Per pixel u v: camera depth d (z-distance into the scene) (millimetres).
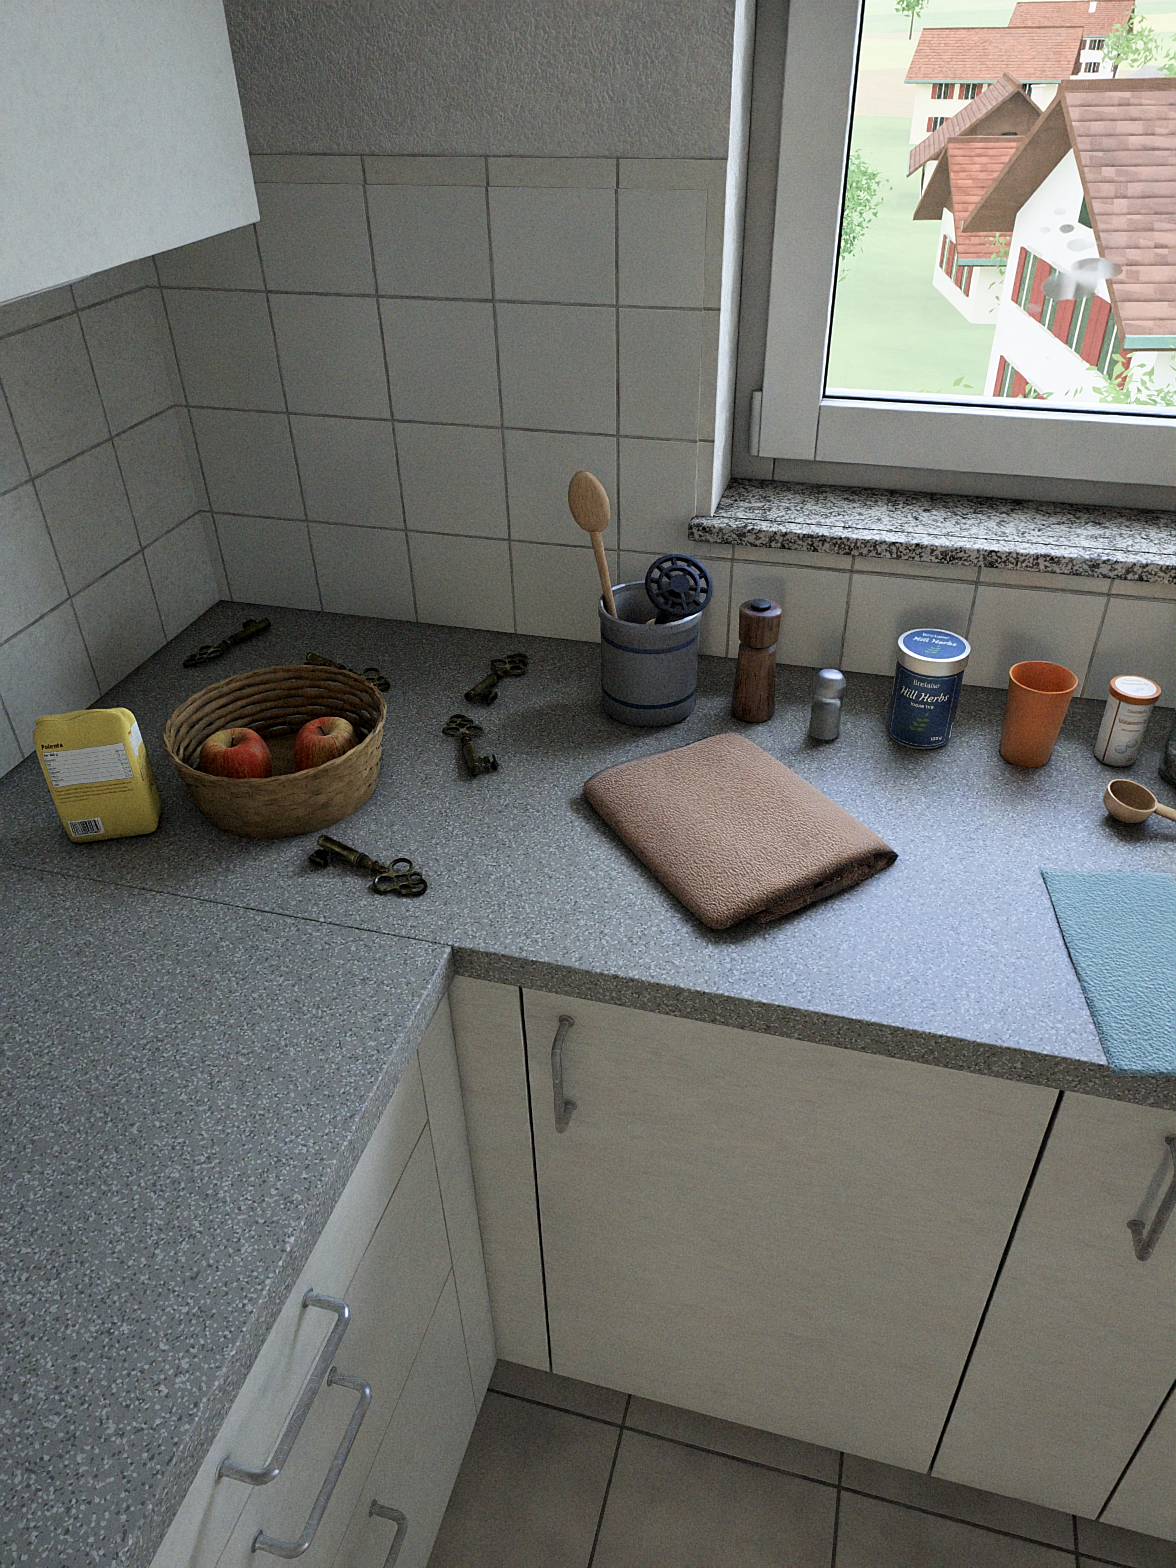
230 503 1550
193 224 943
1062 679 1235
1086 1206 1033
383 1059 922
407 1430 1172
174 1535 721
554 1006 1074
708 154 1158
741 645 1308
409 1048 962
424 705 1391
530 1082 1151
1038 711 1205
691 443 1327
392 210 1266
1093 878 1090
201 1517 753
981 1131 1014
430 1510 1300
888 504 1400
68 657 1355
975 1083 982
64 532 1319
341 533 1530
